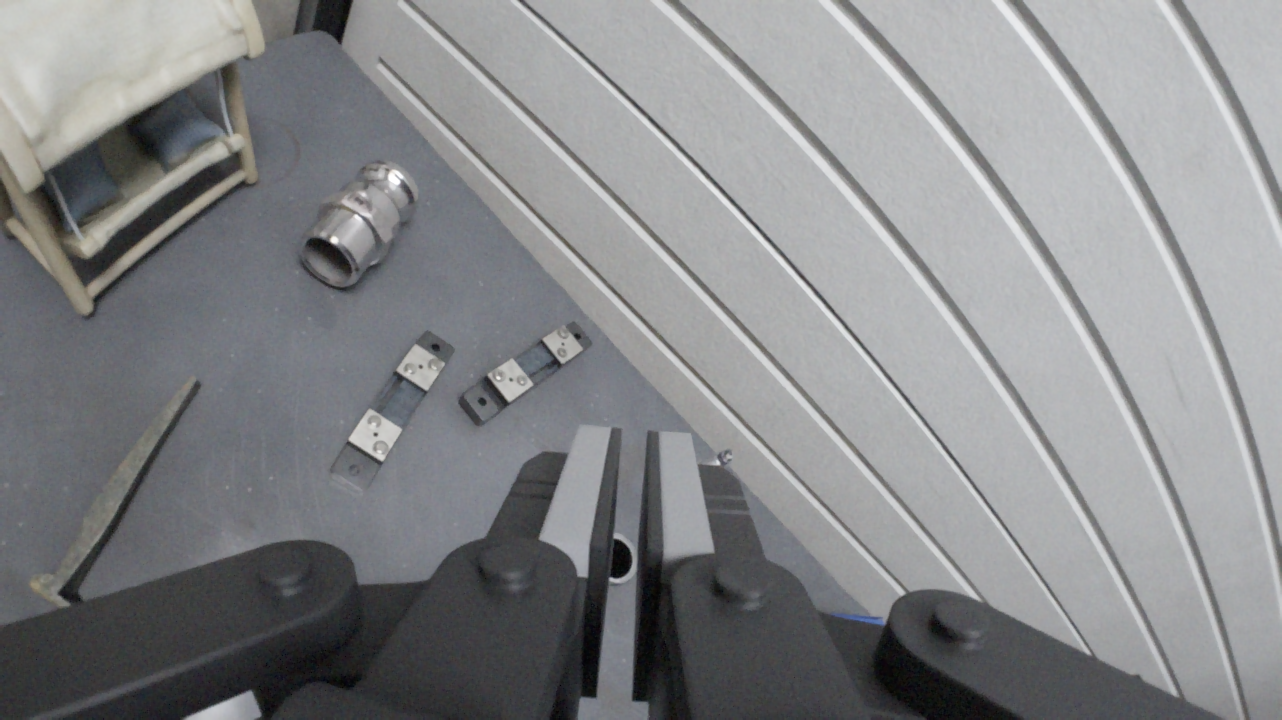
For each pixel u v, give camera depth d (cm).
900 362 52.6
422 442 33.9
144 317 25.7
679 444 7.9
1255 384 33.8
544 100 53.3
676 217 55.0
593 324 47.3
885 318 50.7
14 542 16.8
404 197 36.1
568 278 67.1
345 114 40.7
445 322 38.7
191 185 30.3
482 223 44.6
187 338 27.0
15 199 15.9
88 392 22.2
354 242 31.5
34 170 14.8
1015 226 39.8
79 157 20.3
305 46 40.9
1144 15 25.5
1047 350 44.0
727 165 49.1
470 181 64.8
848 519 69.6
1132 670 60.4
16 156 13.7
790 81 41.7
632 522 40.5
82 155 20.5
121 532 20.9
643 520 7.0
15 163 13.8
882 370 54.8
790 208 48.8
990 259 42.3
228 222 31.3
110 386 23.2
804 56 39.9
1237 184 27.6
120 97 18.1
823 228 48.4
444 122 61.4
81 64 15.7
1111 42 27.9
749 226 52.1
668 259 58.9
